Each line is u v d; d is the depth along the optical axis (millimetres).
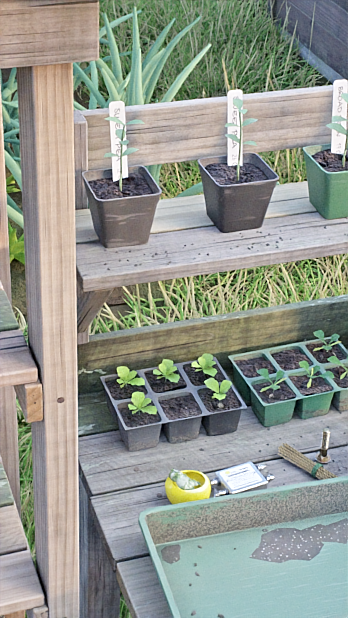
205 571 1507
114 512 1601
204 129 1706
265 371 1780
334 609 1460
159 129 1682
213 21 5353
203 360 1801
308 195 1710
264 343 1895
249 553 1537
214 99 1695
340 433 1767
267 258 1566
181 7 6009
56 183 1150
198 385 1787
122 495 1631
